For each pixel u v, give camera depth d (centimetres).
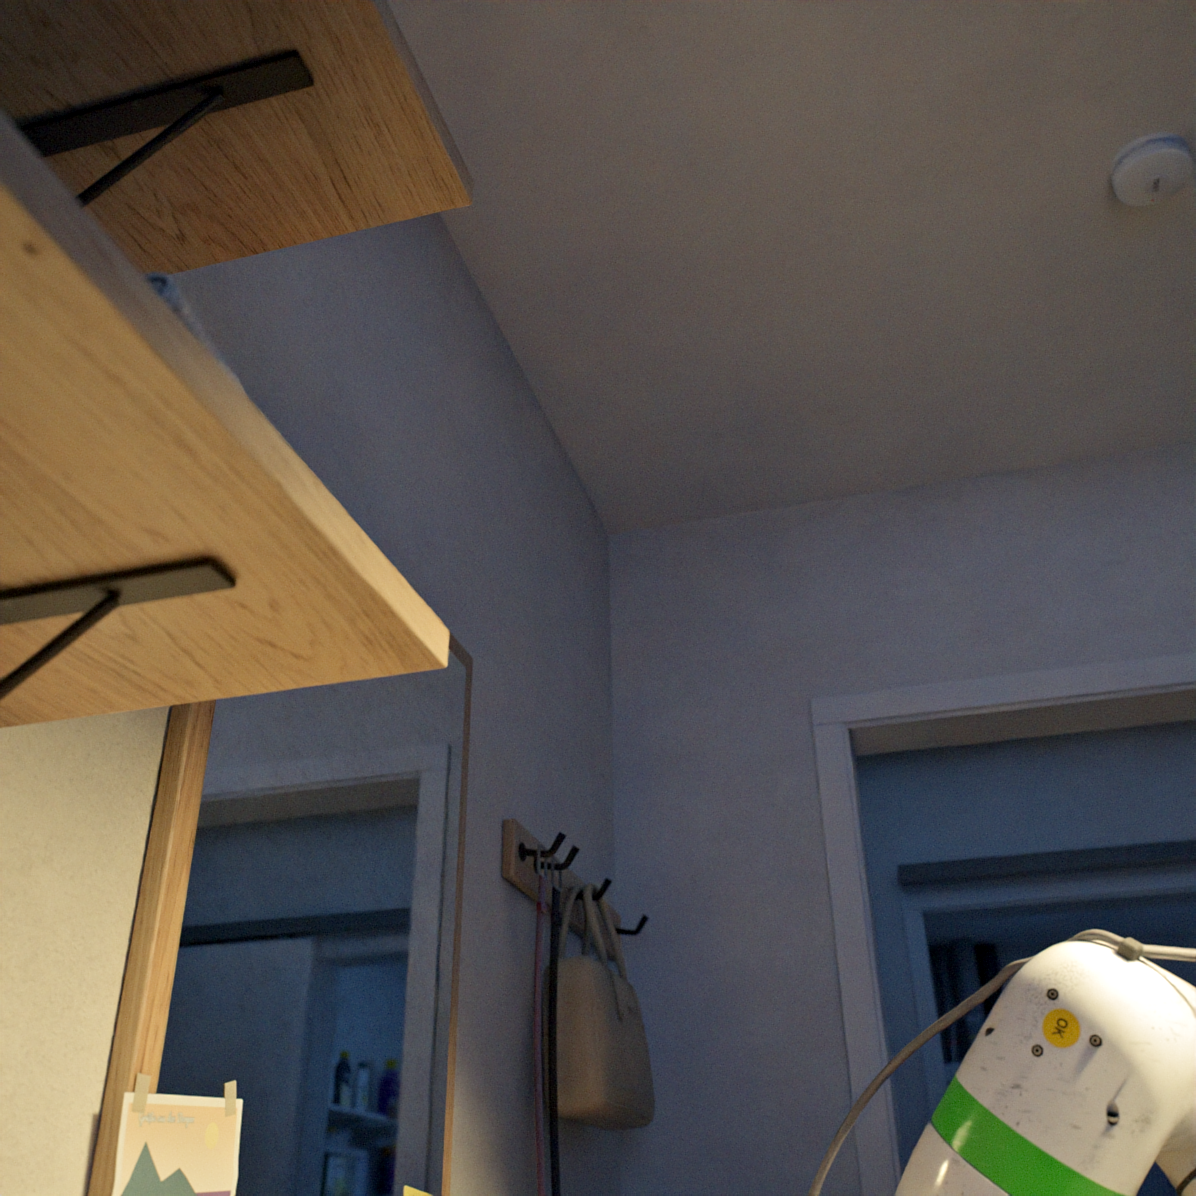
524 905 170.3
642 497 244.6
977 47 154.0
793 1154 191.8
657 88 159.0
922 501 240.2
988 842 347.0
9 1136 72.8
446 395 169.1
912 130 165.3
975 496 237.5
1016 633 222.0
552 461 220.3
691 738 230.1
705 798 223.7
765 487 241.9
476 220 178.9
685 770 227.4
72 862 81.7
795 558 242.1
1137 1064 72.6
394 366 151.6
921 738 227.2
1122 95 160.6
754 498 245.4
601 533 250.5
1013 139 166.8
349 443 135.1
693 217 178.8
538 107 161.4
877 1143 188.1
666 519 252.0
